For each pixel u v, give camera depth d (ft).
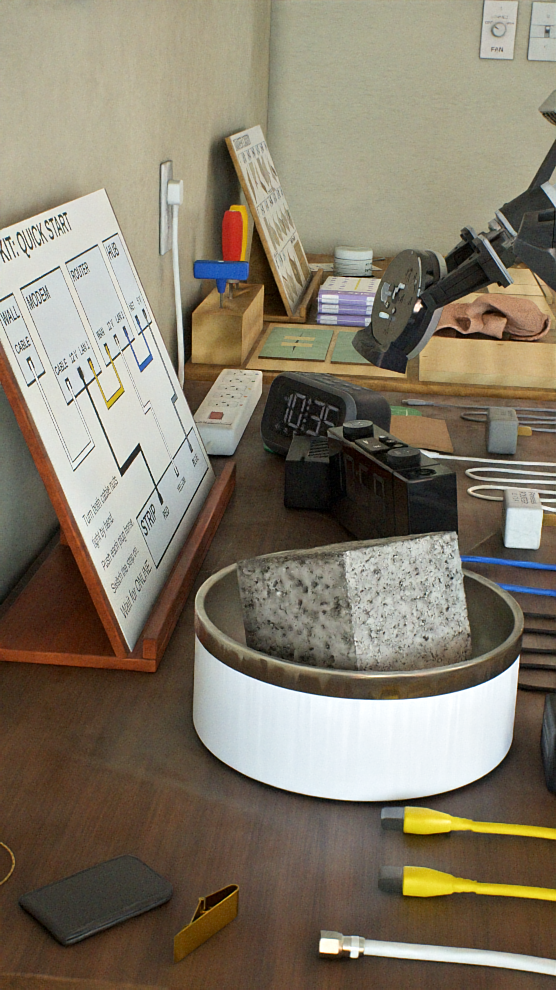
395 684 2.516
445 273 4.082
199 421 4.810
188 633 3.330
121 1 4.701
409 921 2.250
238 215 6.430
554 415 5.541
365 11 9.386
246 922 2.231
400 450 3.705
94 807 2.551
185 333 6.583
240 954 2.151
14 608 3.355
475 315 6.996
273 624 2.760
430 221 9.779
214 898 2.219
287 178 9.784
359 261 8.597
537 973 2.133
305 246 9.921
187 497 4.025
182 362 5.792
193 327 6.177
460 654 2.755
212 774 2.684
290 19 9.449
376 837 2.489
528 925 2.251
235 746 2.668
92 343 3.575
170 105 5.776
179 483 3.987
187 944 2.135
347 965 2.135
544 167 4.009
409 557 2.682
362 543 2.779
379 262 9.520
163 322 5.951
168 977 2.091
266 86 9.445
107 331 3.745
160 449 3.900
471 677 2.579
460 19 9.342
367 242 9.869
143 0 5.072
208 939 2.184
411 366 6.327
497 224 4.014
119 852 2.412
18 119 3.567
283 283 7.252
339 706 2.533
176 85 5.890
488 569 3.827
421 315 4.058
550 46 9.321
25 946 2.150
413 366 6.328
